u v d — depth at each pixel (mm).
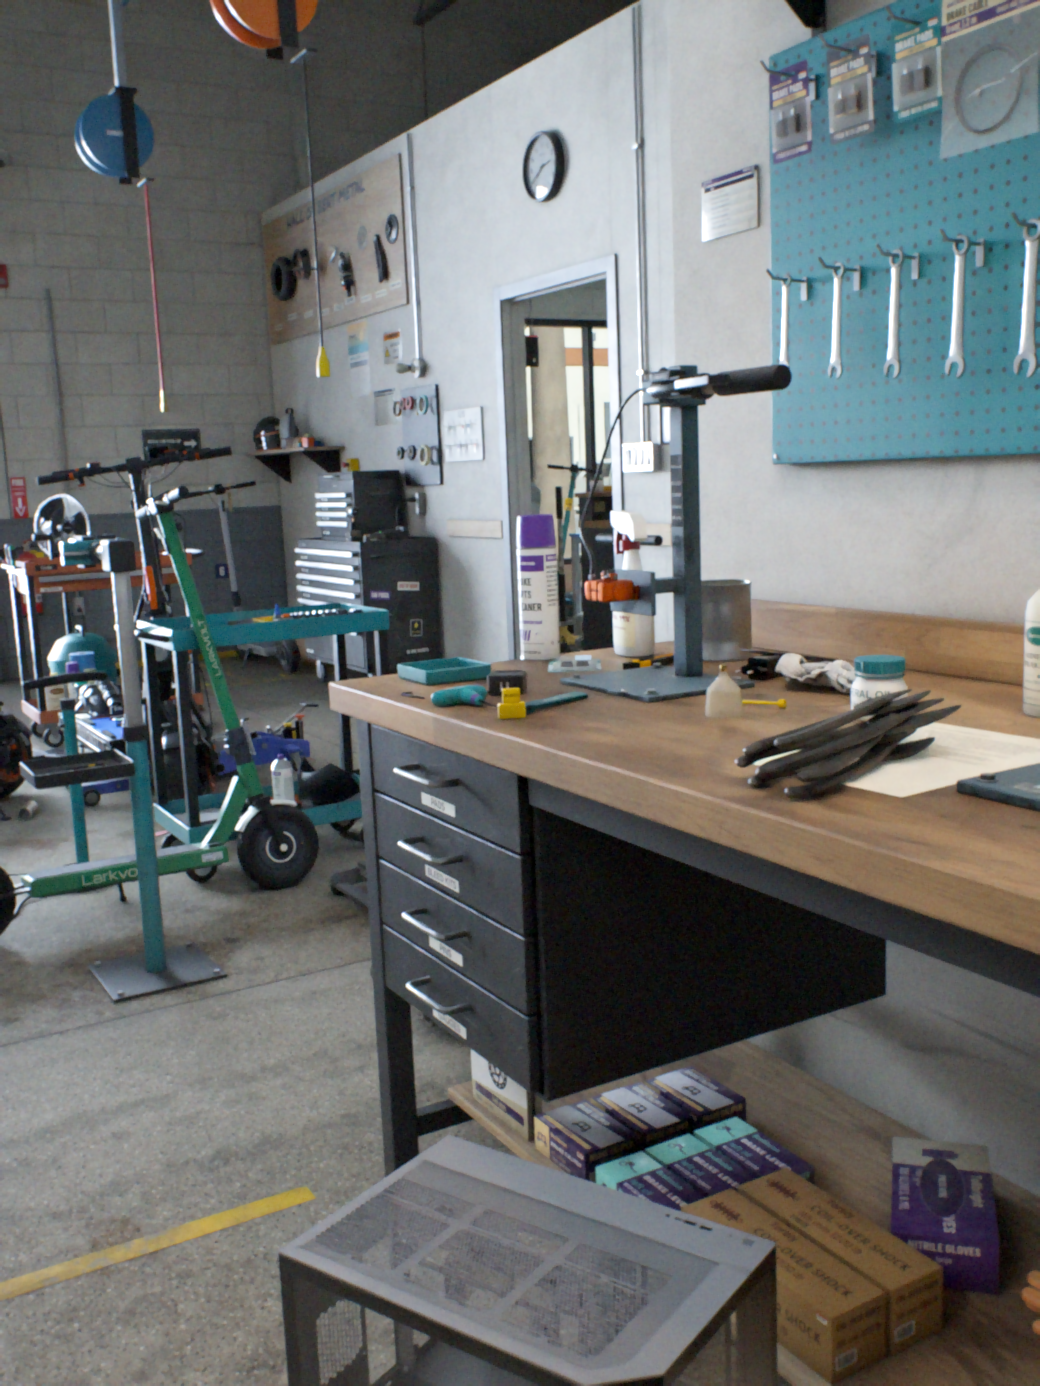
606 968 1691
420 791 1852
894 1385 1435
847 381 1935
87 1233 2169
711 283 2207
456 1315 1226
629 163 5465
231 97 8942
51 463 8649
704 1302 1230
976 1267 1583
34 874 3640
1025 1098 1835
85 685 5762
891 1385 1435
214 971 3275
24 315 8456
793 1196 1664
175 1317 1940
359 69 9366
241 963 3364
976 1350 1486
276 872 3949
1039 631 1501
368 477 7502
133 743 3205
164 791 4280
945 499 1833
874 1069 2091
